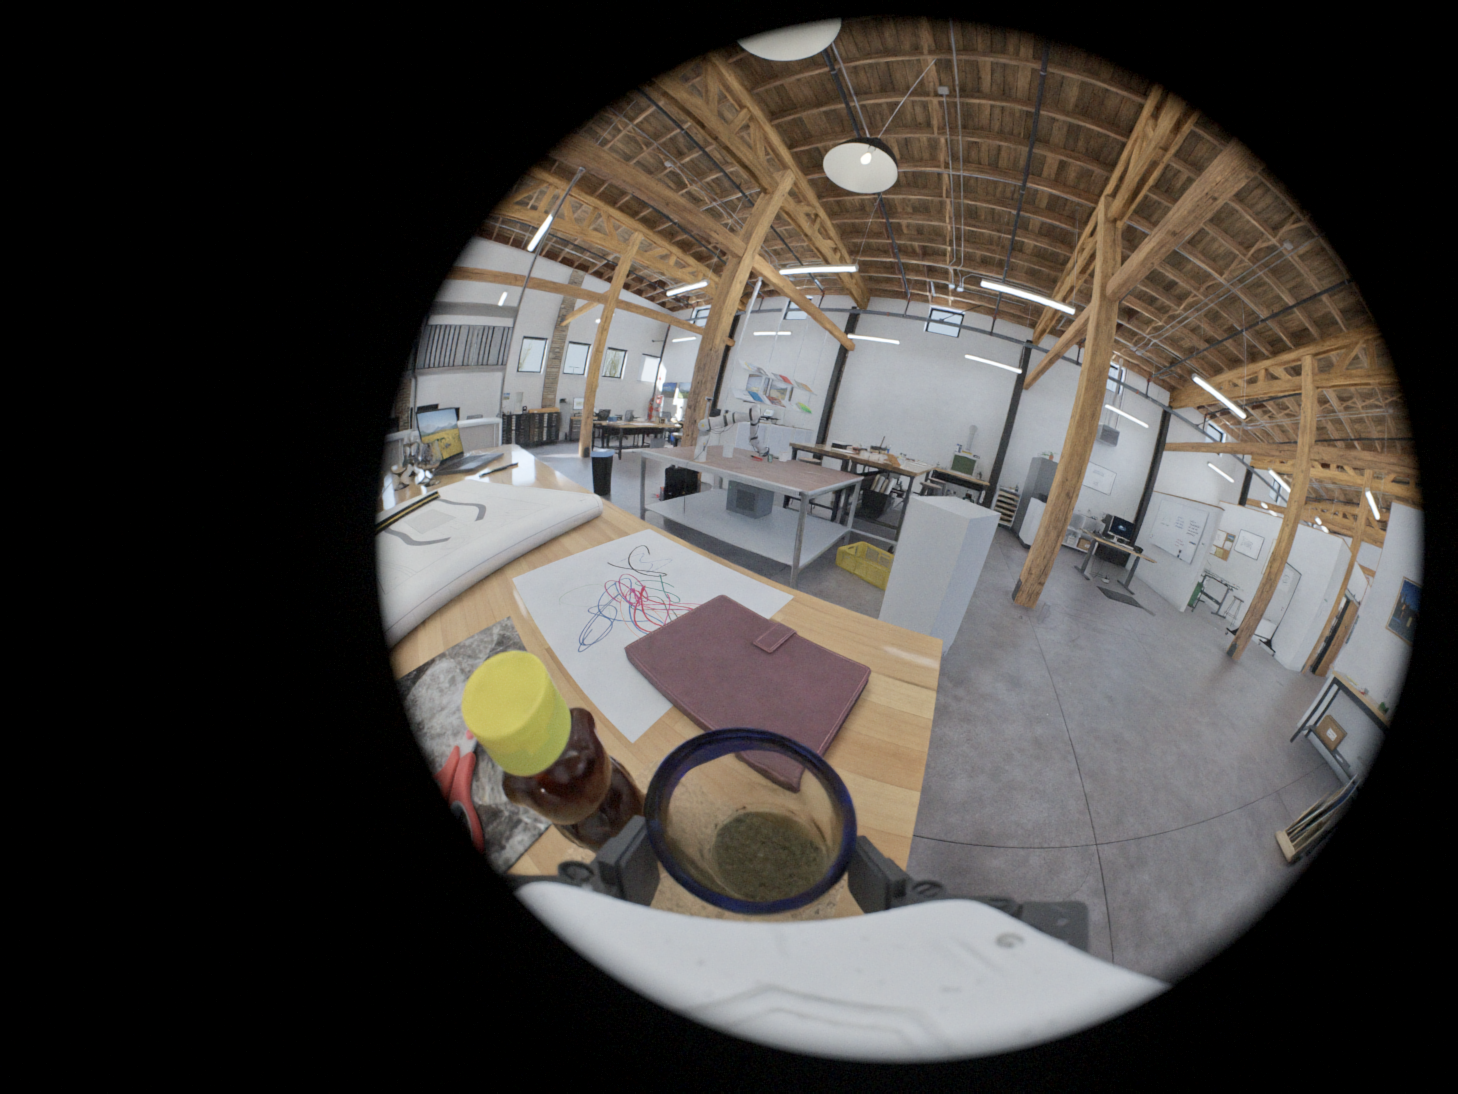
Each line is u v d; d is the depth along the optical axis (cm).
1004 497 697.7
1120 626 290.5
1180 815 63.6
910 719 25.3
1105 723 139.4
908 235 372.9
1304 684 159.6
